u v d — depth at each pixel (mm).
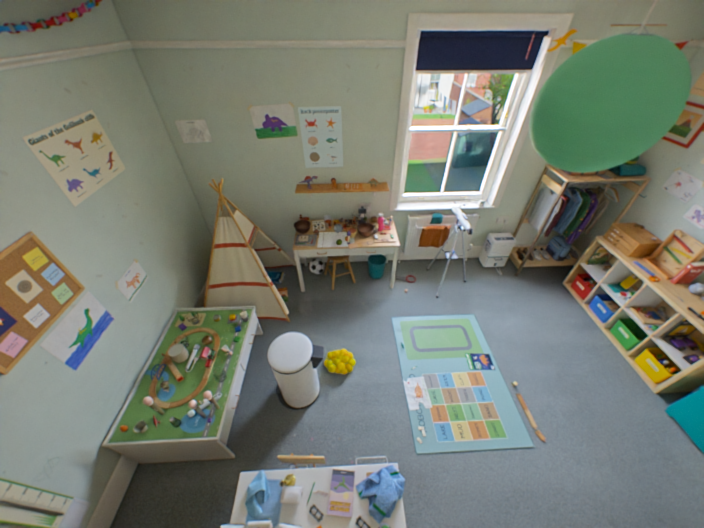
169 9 2191
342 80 2564
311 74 2521
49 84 1662
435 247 3854
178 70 2453
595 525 1959
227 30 2291
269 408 2536
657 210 2908
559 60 2544
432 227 3492
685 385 2546
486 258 3817
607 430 2406
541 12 2314
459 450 2290
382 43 2386
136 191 2336
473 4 2260
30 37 1567
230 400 2168
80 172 1839
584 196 3146
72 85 1805
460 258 4090
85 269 1853
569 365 2849
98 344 1931
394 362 2871
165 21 2236
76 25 1847
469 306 3421
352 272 3607
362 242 3172
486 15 2290
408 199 3586
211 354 2397
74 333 1762
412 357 2908
